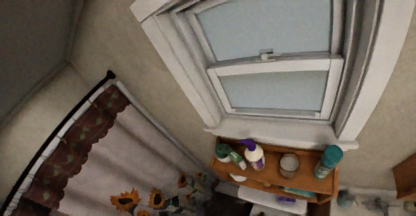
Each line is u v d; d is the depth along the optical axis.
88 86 1.088
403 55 0.137
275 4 0.282
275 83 0.424
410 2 0.079
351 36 0.209
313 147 0.453
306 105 0.432
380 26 0.130
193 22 0.393
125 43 0.441
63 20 0.371
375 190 0.485
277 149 0.567
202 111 0.570
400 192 0.262
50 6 0.238
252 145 0.470
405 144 0.245
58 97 0.854
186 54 0.429
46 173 0.401
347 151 0.401
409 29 0.106
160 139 0.986
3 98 0.340
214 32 0.414
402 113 0.202
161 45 0.373
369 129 0.291
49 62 0.609
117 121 0.742
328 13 0.239
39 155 0.366
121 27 0.383
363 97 0.232
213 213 1.543
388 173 0.371
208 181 1.571
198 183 1.333
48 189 0.367
